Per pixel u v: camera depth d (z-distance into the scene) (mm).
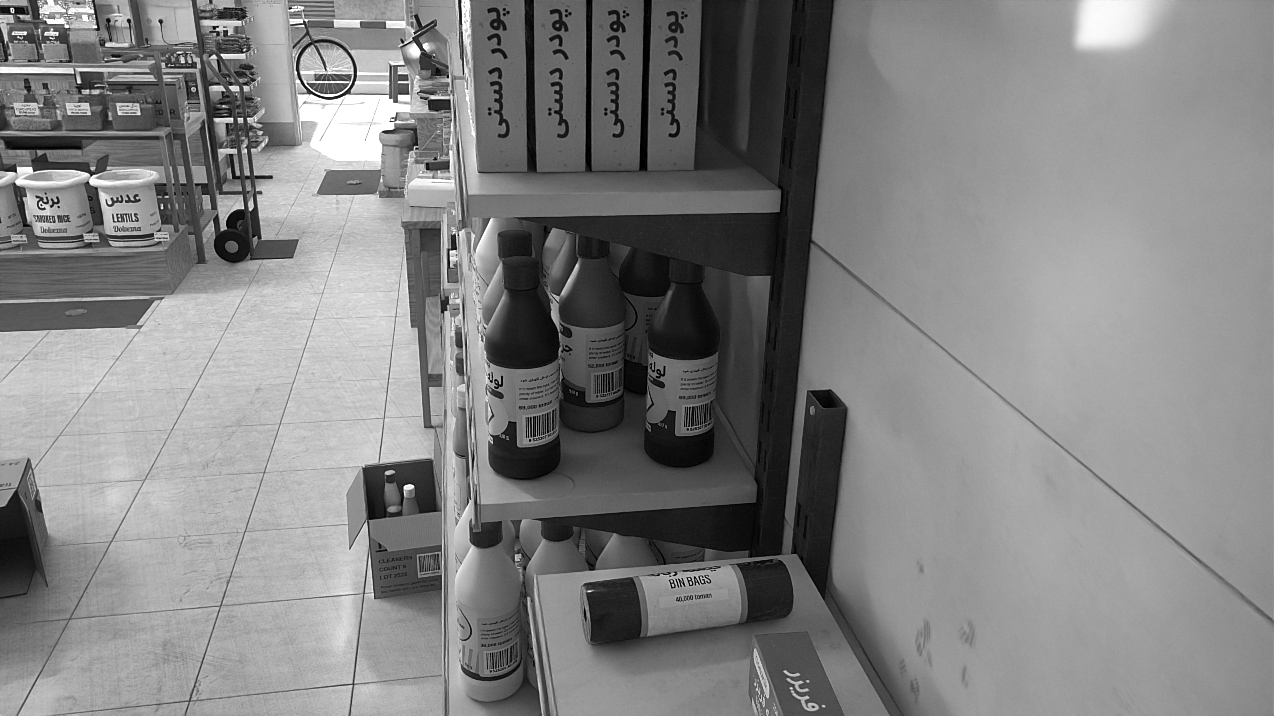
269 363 4606
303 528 3350
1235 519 491
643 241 1052
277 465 3737
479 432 1291
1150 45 534
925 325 804
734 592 915
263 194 7494
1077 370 609
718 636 926
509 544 1393
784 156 1055
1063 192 615
